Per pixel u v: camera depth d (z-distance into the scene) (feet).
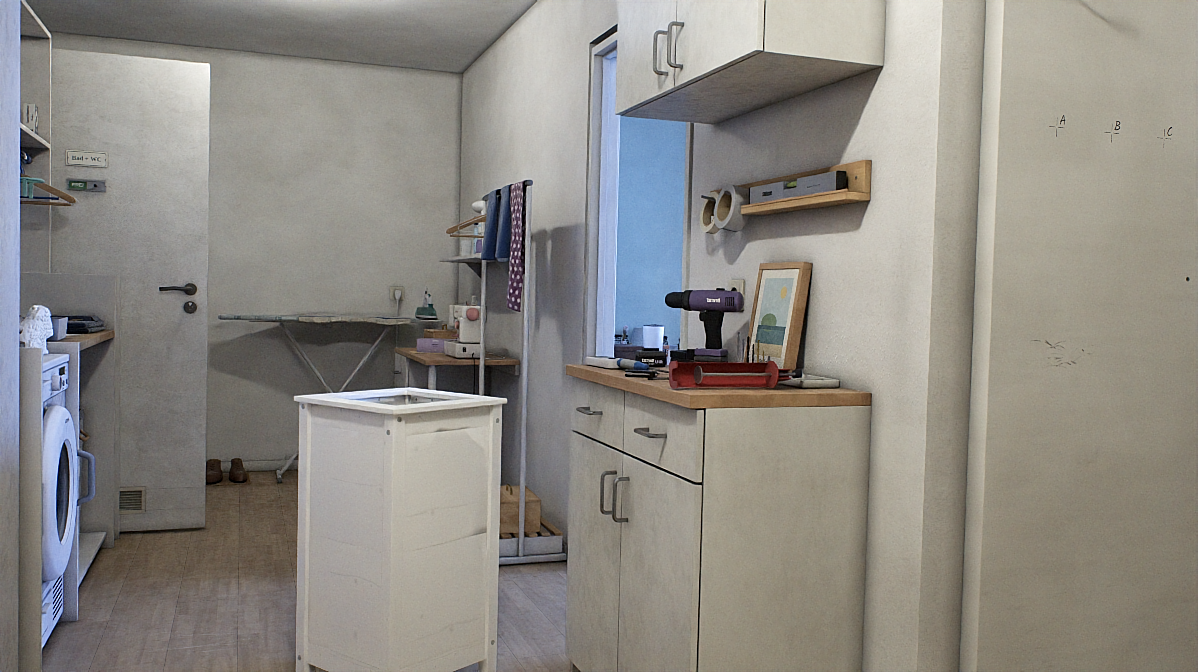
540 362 14.514
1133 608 6.782
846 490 6.840
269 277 18.903
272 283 18.927
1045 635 6.528
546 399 14.208
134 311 13.842
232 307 18.702
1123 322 6.636
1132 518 6.742
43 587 9.163
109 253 13.702
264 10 15.771
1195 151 6.787
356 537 8.330
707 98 8.042
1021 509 6.412
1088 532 6.614
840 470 6.816
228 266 18.646
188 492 14.188
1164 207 6.714
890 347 6.686
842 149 7.248
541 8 14.669
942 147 6.272
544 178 14.425
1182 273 6.797
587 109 12.650
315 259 19.175
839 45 6.662
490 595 8.941
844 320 7.200
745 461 6.561
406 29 16.697
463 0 14.950
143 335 13.895
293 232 19.015
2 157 7.489
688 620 6.521
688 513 6.539
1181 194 6.761
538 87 14.772
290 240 19.003
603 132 12.487
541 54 14.642
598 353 12.598
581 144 12.860
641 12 8.337
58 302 12.851
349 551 8.389
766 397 6.593
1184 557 6.924
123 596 11.168
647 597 7.180
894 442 6.634
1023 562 6.437
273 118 18.799
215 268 18.570
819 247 7.523
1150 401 6.750
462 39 17.263
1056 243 6.411
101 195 13.636
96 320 12.637
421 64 19.252
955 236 6.337
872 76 6.912
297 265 19.067
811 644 6.800
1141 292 6.678
